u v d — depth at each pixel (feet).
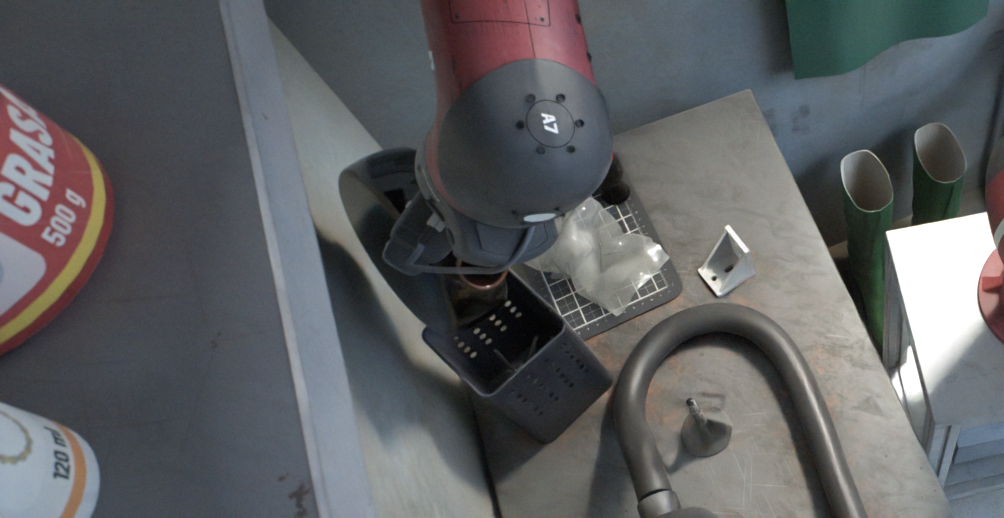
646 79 4.183
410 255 2.150
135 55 1.068
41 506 0.785
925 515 3.351
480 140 1.519
